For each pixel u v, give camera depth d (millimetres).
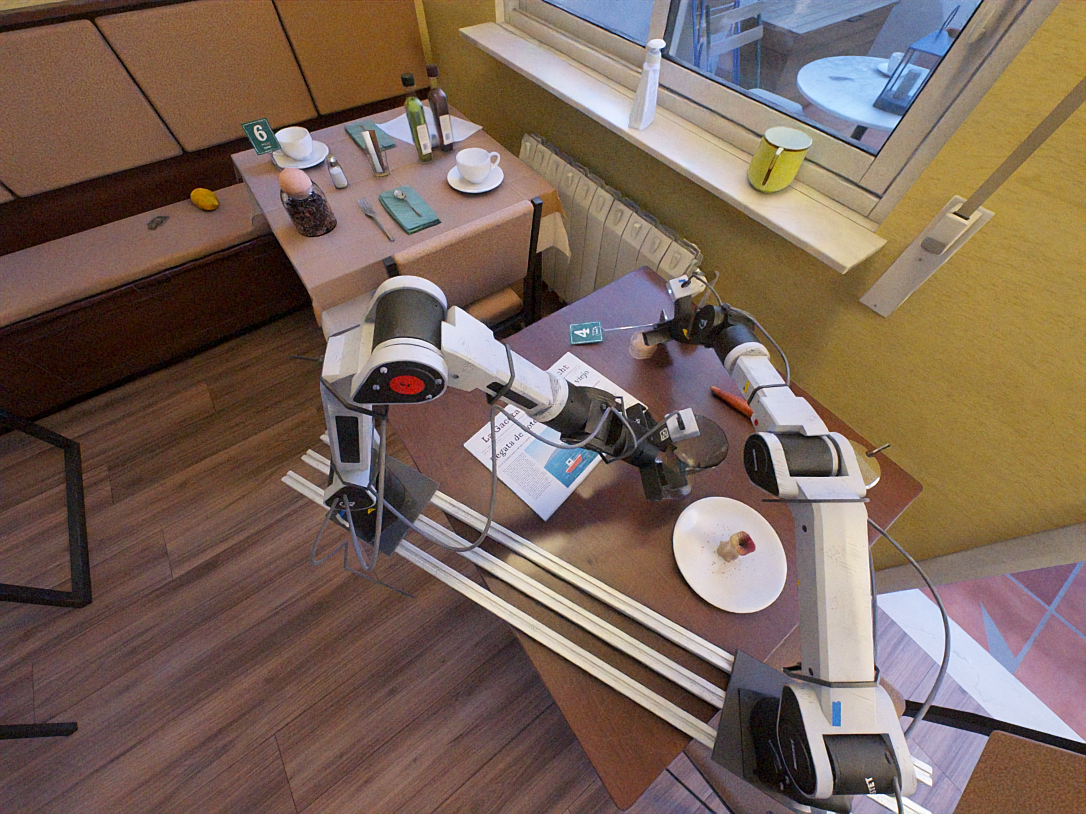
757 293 1076
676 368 825
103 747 1075
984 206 655
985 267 690
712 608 593
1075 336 644
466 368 343
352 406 336
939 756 1080
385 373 304
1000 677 1174
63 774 1046
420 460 713
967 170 651
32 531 1369
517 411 761
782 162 795
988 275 691
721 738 494
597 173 1349
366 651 1194
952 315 759
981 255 686
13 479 1465
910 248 756
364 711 1120
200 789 1033
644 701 517
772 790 469
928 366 833
